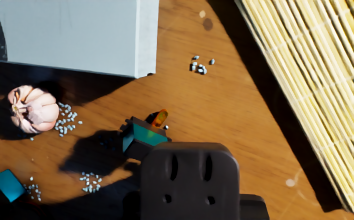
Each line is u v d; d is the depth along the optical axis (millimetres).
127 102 285
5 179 336
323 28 217
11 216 372
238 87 253
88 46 225
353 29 213
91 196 329
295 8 217
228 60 249
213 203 119
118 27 214
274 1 218
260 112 254
